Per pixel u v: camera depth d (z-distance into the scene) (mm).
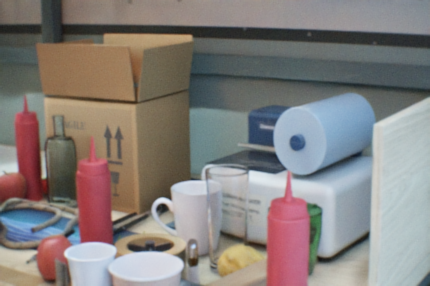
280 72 1671
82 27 1999
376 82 1555
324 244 1256
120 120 1533
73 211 1545
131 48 1750
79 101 1578
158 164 1595
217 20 1776
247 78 1756
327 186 1248
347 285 1177
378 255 1075
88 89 1555
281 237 952
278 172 1334
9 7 2141
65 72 1572
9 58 2122
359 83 1576
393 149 1085
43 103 2119
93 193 1177
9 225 1477
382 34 1566
